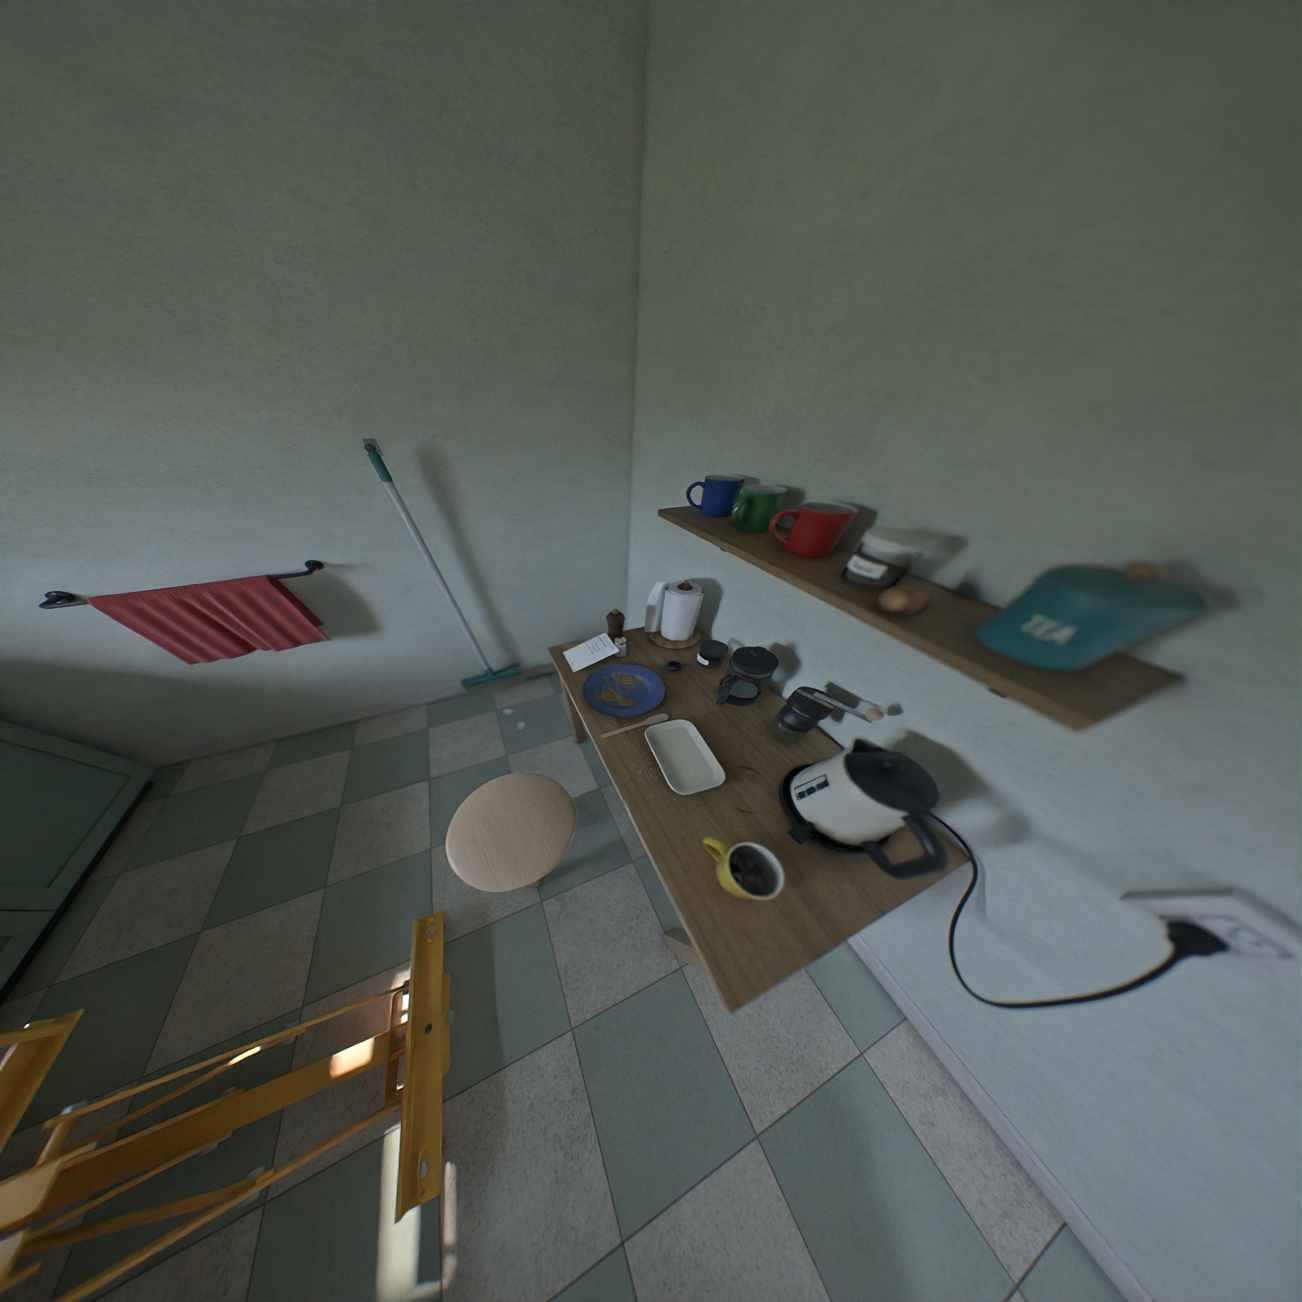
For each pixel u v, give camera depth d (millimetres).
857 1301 591
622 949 965
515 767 1431
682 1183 679
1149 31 254
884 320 448
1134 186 278
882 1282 604
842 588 479
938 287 394
